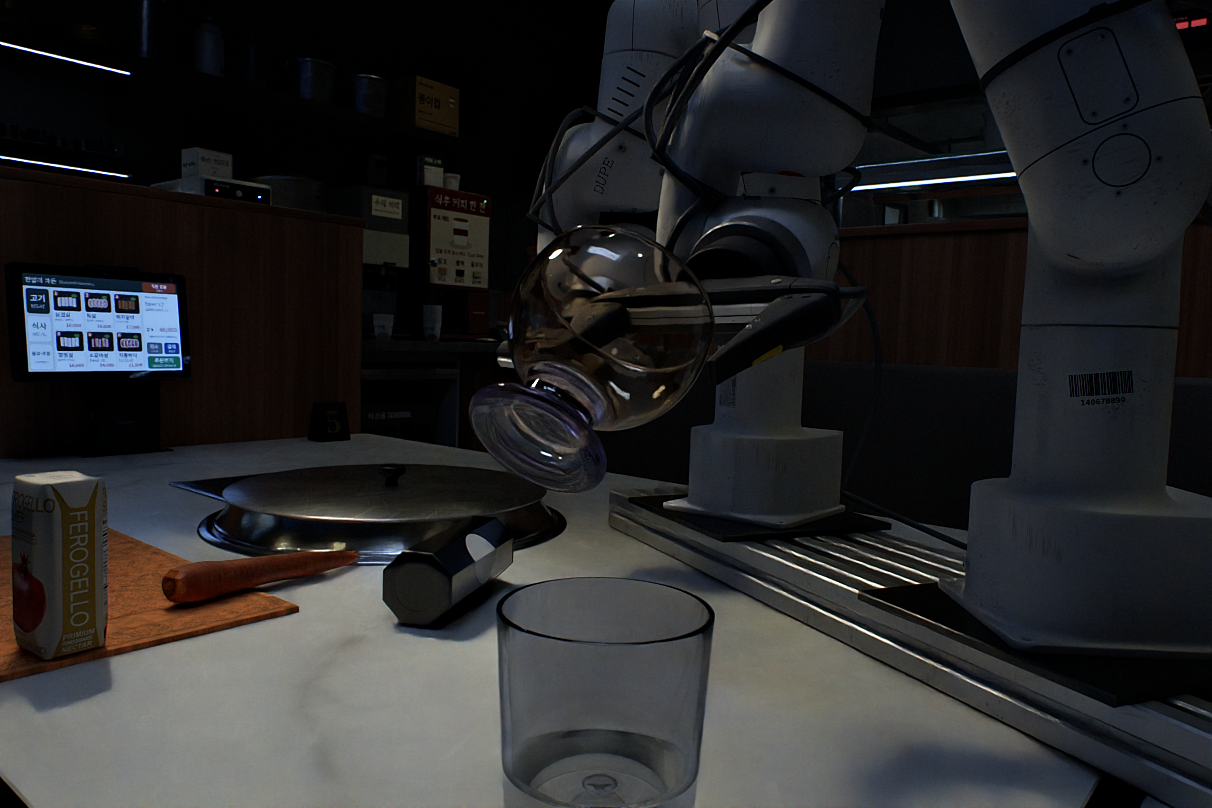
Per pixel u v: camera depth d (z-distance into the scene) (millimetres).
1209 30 3334
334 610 636
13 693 477
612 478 1279
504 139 4198
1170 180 385
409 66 3755
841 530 765
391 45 3679
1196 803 386
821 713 487
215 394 1504
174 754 415
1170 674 436
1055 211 413
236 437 1538
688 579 751
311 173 3441
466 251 3527
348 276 1687
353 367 1710
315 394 1651
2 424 1268
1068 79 392
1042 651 460
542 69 4357
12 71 2661
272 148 3311
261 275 1552
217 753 418
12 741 423
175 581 609
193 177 2745
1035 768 431
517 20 4183
